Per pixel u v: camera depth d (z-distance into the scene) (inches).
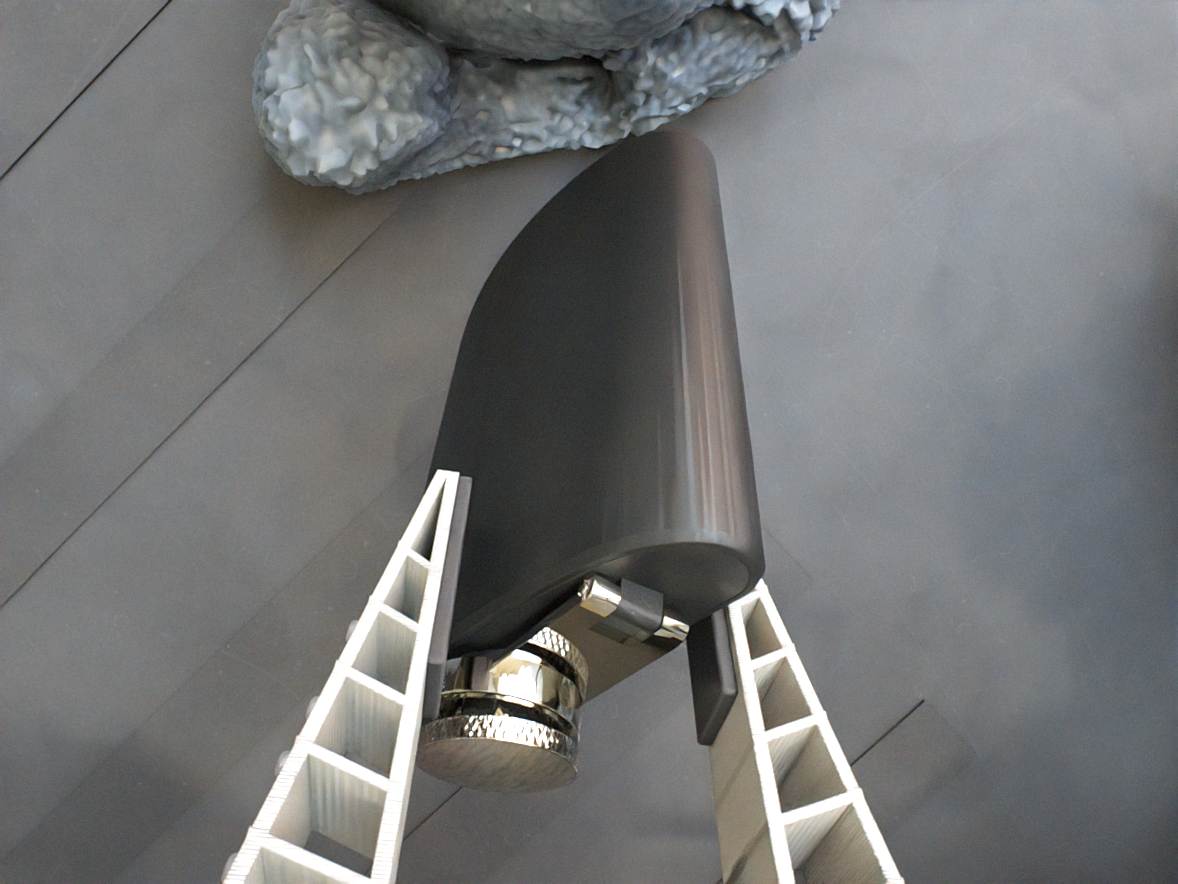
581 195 6.16
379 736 3.75
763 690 4.28
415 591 4.31
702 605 4.18
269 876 3.10
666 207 5.43
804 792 3.92
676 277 4.94
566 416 4.71
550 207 6.50
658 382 4.40
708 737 4.19
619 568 3.96
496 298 6.64
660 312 4.76
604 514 4.00
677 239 5.19
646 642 4.10
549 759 4.39
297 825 3.39
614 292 5.07
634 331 4.73
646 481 3.99
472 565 4.78
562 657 4.29
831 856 3.68
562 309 5.43
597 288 5.23
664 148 5.91
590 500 4.13
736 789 3.81
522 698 4.41
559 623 4.06
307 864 2.94
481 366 6.23
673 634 4.03
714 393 4.34
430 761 4.50
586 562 3.95
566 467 4.44
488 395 5.79
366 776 3.24
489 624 4.48
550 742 4.36
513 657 4.34
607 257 5.36
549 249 6.10
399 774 3.27
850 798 3.55
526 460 4.82
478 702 4.50
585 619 4.01
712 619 4.30
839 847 3.62
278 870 3.04
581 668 4.35
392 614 3.89
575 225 5.96
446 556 4.29
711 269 5.07
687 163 5.79
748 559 3.83
